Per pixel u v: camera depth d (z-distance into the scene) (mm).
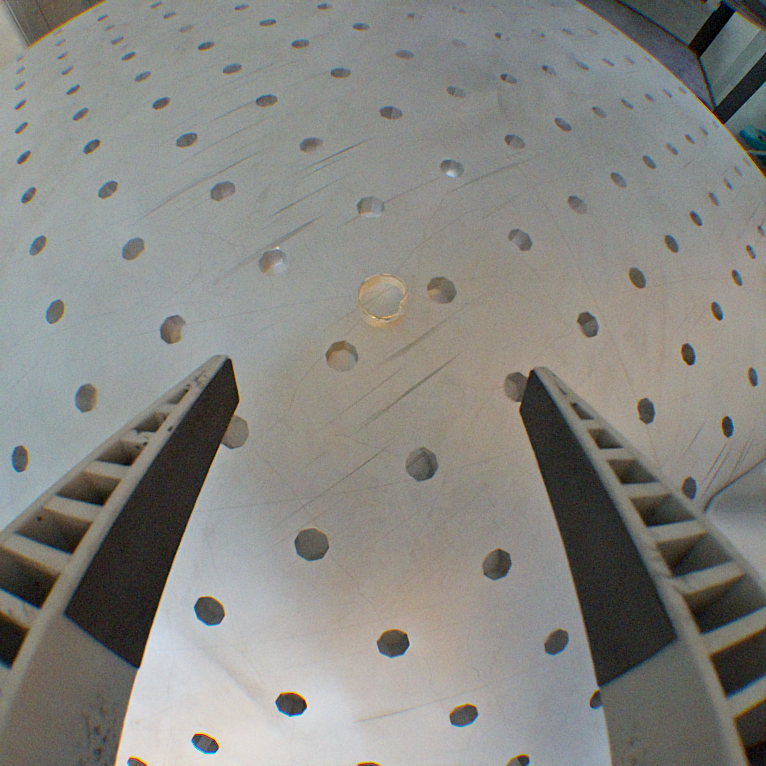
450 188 168
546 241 167
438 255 159
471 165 173
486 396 147
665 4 824
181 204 155
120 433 63
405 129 175
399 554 132
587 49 228
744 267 187
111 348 138
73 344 136
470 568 132
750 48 708
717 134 229
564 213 172
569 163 182
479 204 168
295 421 139
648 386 156
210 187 158
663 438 151
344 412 141
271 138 167
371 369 146
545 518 139
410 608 127
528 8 237
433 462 147
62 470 124
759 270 190
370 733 113
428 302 154
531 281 161
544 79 203
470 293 156
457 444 142
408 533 134
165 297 144
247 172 161
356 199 162
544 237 167
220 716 109
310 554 138
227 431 147
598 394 152
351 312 150
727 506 132
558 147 185
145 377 137
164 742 101
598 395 152
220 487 131
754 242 196
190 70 178
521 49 211
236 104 172
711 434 155
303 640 121
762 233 205
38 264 142
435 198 166
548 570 134
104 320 140
